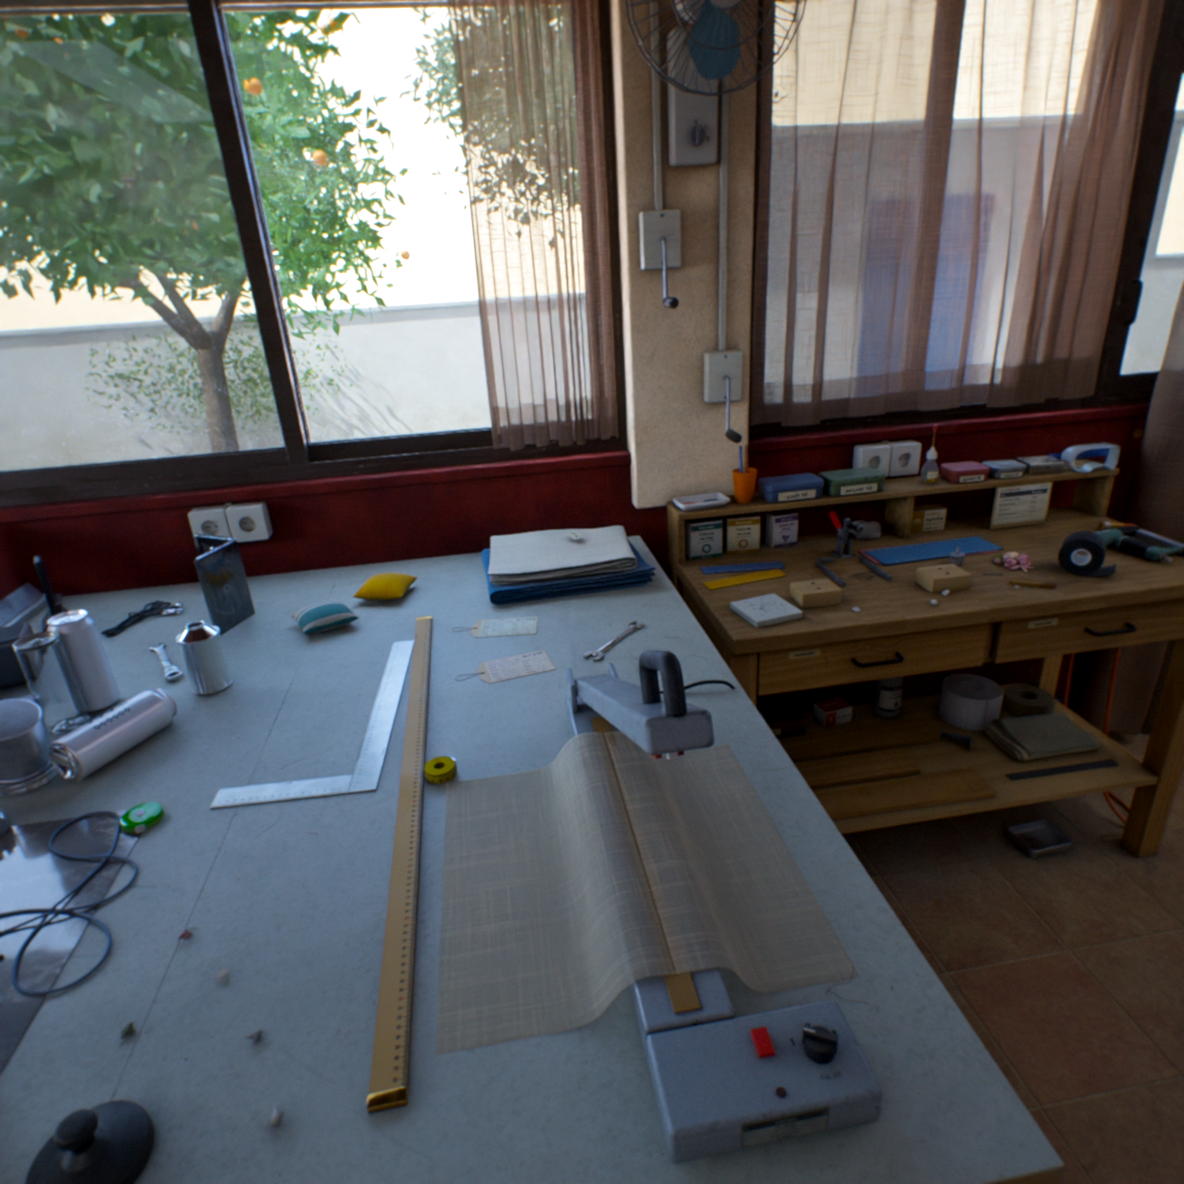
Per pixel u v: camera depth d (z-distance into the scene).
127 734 1.126
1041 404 2.111
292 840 0.945
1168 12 1.769
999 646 1.655
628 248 1.710
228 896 0.863
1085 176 1.796
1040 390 1.978
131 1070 0.675
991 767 1.974
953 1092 0.616
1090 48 1.685
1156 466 2.079
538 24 1.505
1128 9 1.668
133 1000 0.742
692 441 1.905
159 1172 0.595
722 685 1.231
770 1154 0.581
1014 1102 0.606
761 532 2.086
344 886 0.867
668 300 1.649
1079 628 1.670
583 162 1.638
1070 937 1.784
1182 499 2.113
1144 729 2.521
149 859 0.928
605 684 0.921
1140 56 1.737
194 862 0.918
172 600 1.718
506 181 1.633
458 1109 0.626
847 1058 0.603
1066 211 1.813
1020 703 2.153
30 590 1.718
